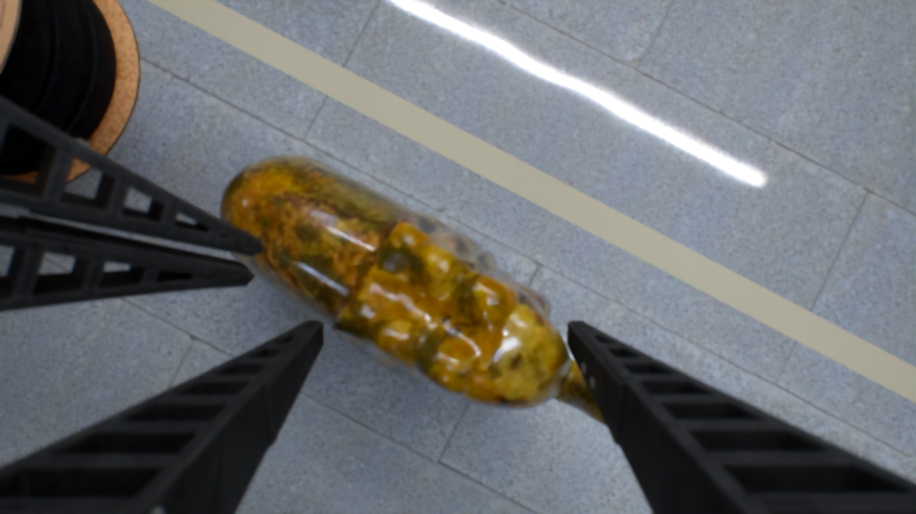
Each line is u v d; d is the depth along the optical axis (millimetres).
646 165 273
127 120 269
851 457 86
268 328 266
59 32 229
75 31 238
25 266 115
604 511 264
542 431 265
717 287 270
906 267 271
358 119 272
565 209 271
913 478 266
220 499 95
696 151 273
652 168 272
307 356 151
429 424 265
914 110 276
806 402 267
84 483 83
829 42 277
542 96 274
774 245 271
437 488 263
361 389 265
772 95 275
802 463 85
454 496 263
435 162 271
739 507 73
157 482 78
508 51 275
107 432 94
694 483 86
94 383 264
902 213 273
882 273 271
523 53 275
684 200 272
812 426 267
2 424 262
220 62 273
